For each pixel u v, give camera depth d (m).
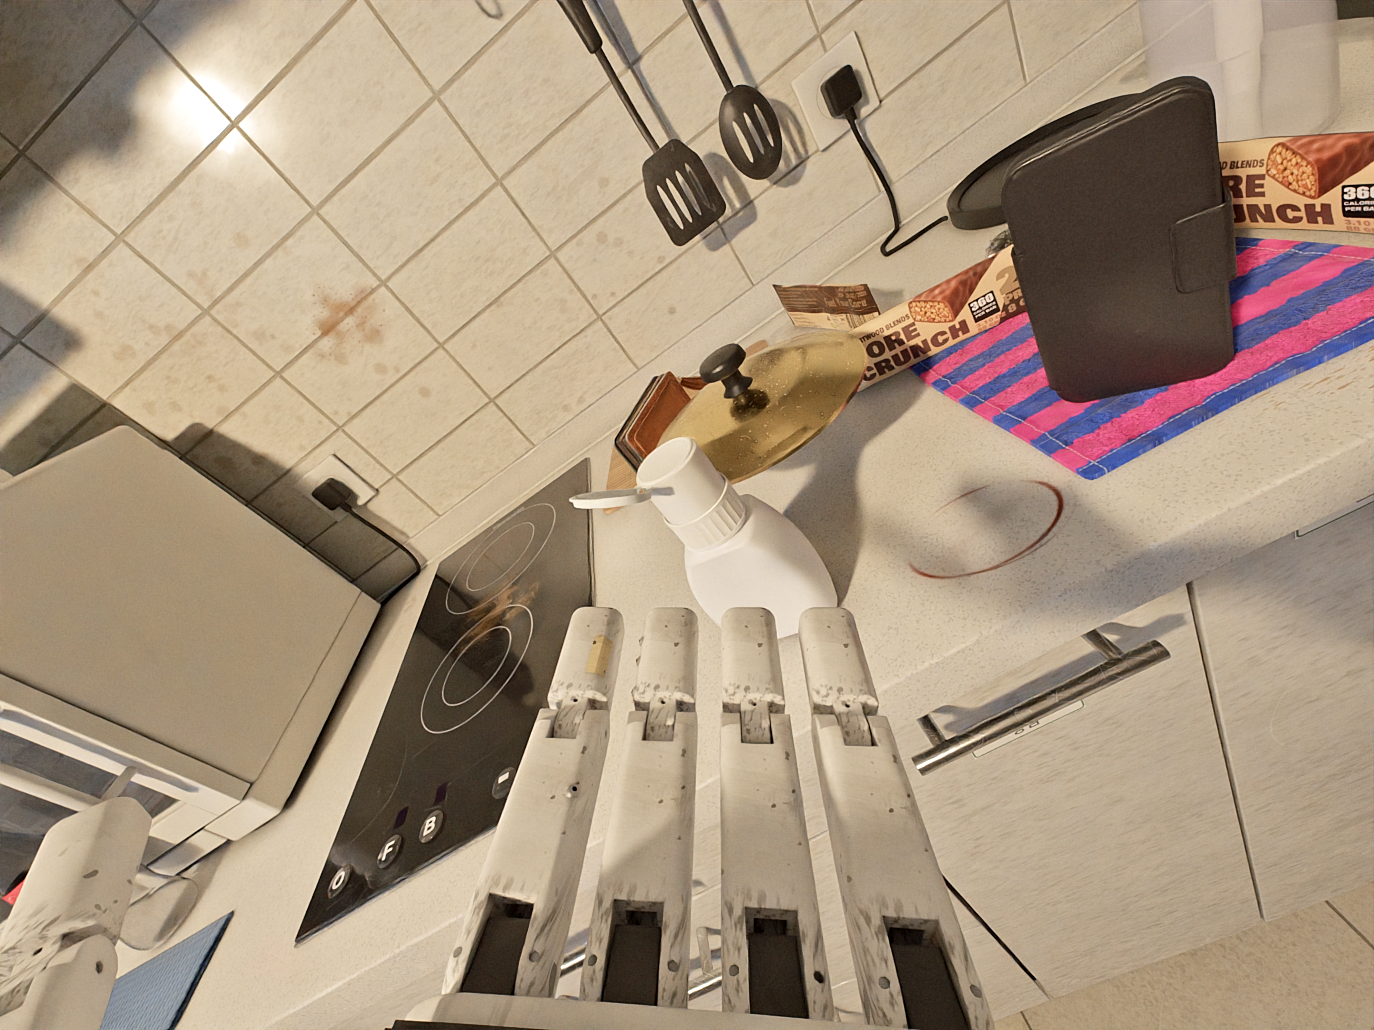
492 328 0.766
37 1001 0.083
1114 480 0.309
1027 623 0.291
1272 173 0.344
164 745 0.545
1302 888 0.616
